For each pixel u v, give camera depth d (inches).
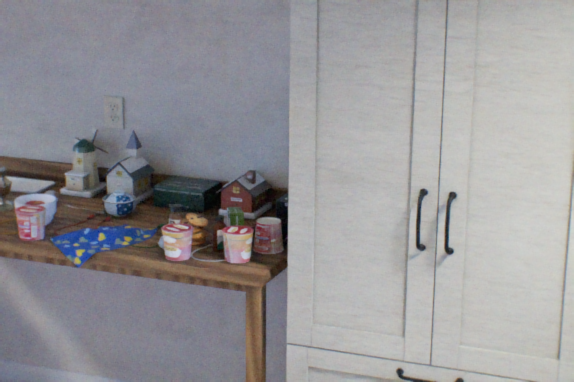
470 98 132.50
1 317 191.22
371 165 138.61
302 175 141.37
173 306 180.38
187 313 179.90
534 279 135.80
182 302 179.69
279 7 162.82
